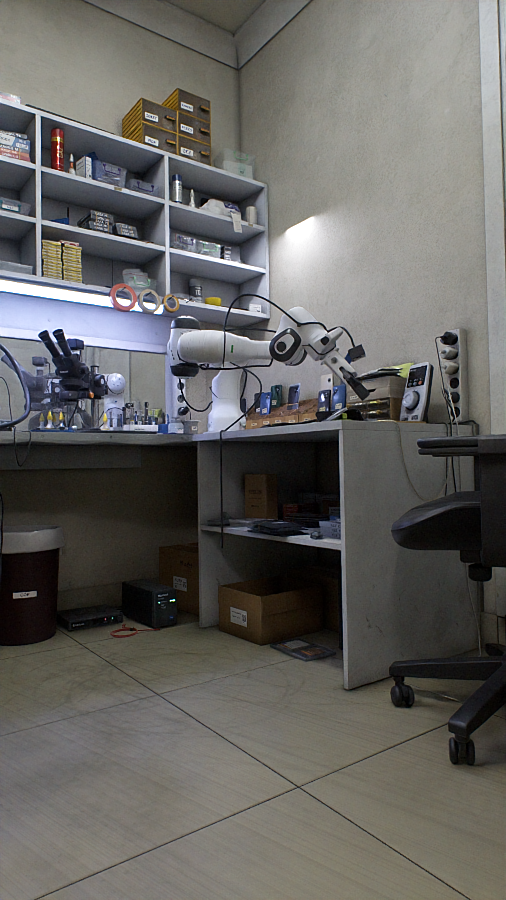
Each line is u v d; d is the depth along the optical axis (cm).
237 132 321.8
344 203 257.7
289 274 287.6
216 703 159.3
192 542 296.8
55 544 221.7
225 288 312.9
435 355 219.3
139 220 285.1
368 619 171.6
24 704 160.8
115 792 116.6
